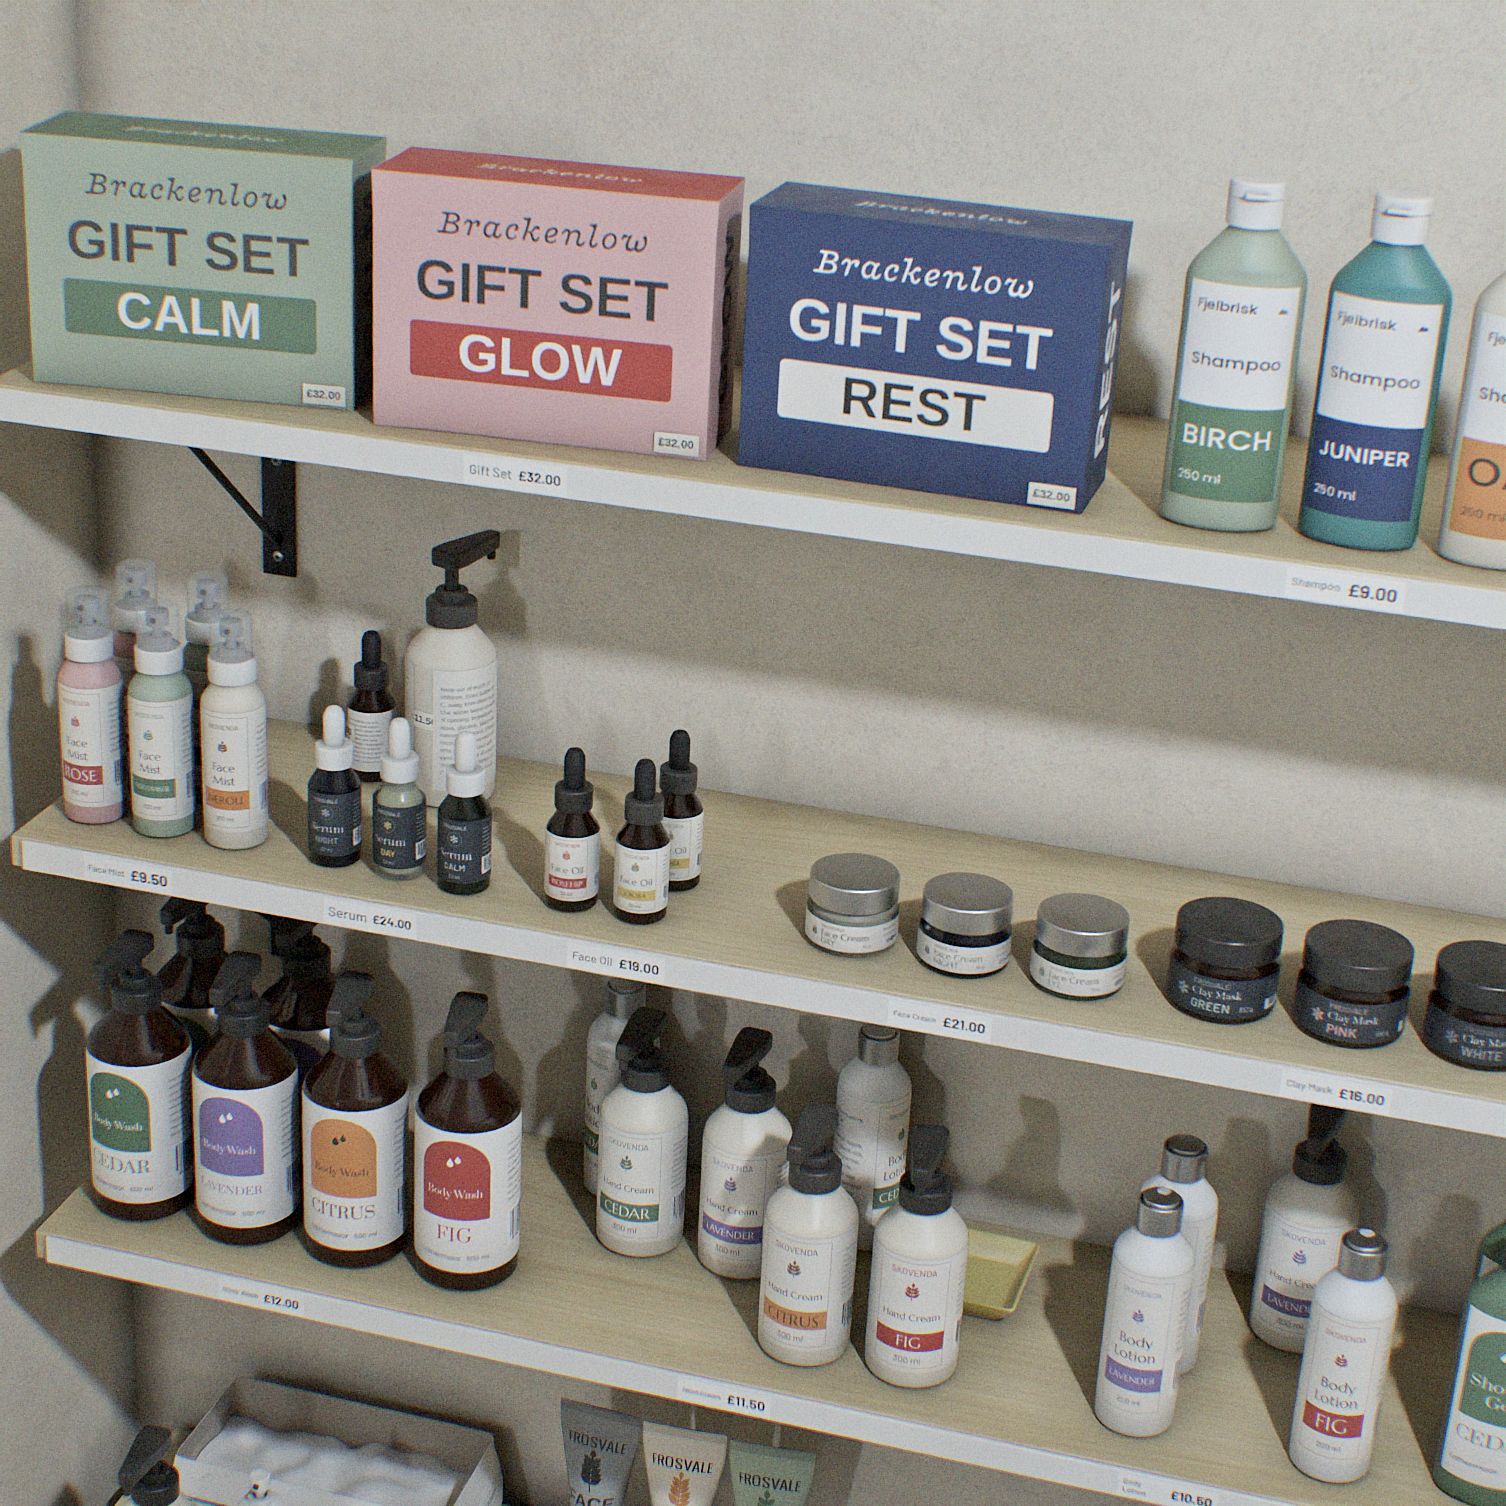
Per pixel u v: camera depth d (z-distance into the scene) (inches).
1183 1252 66.42
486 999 70.39
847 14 65.31
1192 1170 68.37
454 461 61.82
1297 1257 70.47
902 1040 75.26
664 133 67.63
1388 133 62.92
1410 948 62.66
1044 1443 67.68
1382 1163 72.64
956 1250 68.12
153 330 63.88
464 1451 83.54
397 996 79.33
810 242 59.13
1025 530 58.71
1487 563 57.39
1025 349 58.56
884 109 65.91
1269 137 63.68
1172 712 69.58
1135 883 69.95
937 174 66.14
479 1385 83.81
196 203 62.53
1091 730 70.37
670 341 60.81
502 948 66.27
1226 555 57.70
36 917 76.29
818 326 59.76
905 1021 63.94
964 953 64.37
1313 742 68.84
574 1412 78.92
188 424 63.34
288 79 69.81
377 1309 71.47
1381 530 57.96
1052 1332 71.99
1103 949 63.49
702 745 73.60
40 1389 81.00
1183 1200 66.40
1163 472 59.33
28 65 68.87
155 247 63.09
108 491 75.75
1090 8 63.71
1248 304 56.88
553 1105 79.24
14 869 74.64
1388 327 56.30
